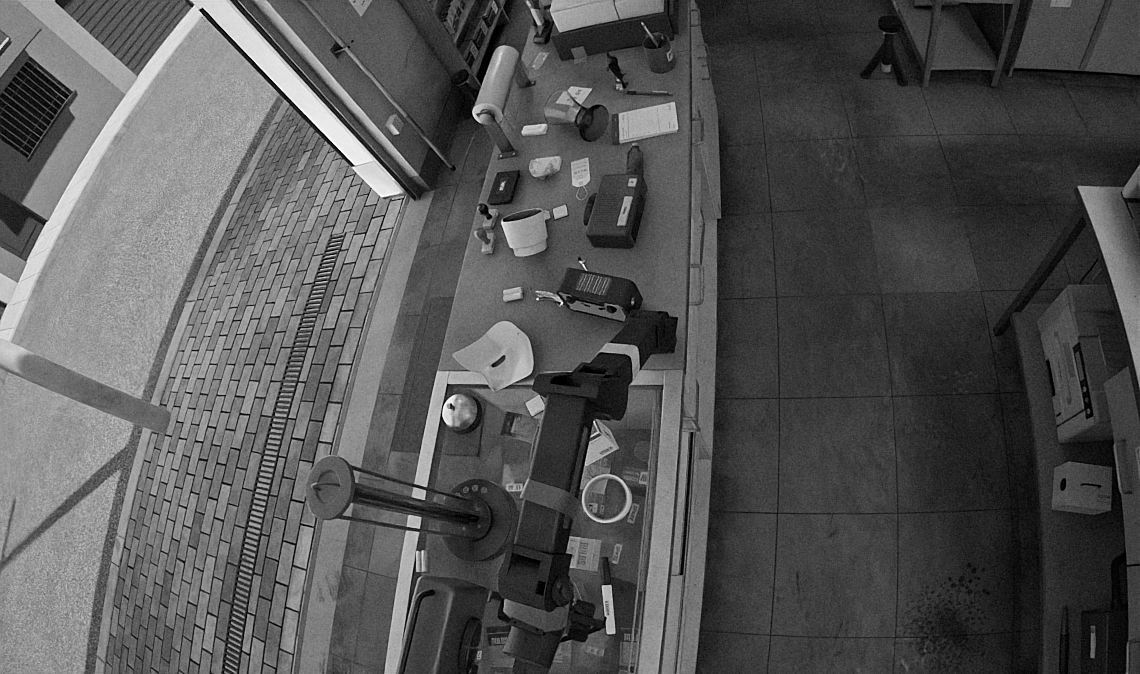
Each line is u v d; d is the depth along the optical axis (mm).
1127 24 1475
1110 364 1073
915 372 1681
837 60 2352
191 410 2902
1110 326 1109
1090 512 1109
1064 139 1780
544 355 1107
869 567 1489
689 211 1142
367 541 2109
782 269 2007
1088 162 1701
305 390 2589
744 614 1560
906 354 1716
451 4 2824
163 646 2250
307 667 1945
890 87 2186
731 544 1668
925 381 1656
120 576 2588
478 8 3295
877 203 1980
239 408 2731
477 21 3126
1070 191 1692
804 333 1877
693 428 1356
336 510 618
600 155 1291
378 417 2353
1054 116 1835
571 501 604
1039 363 1358
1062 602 1074
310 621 2035
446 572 1943
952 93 2062
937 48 2049
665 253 1113
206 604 2262
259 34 1863
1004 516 1389
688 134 1230
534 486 603
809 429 1736
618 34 1401
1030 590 1264
